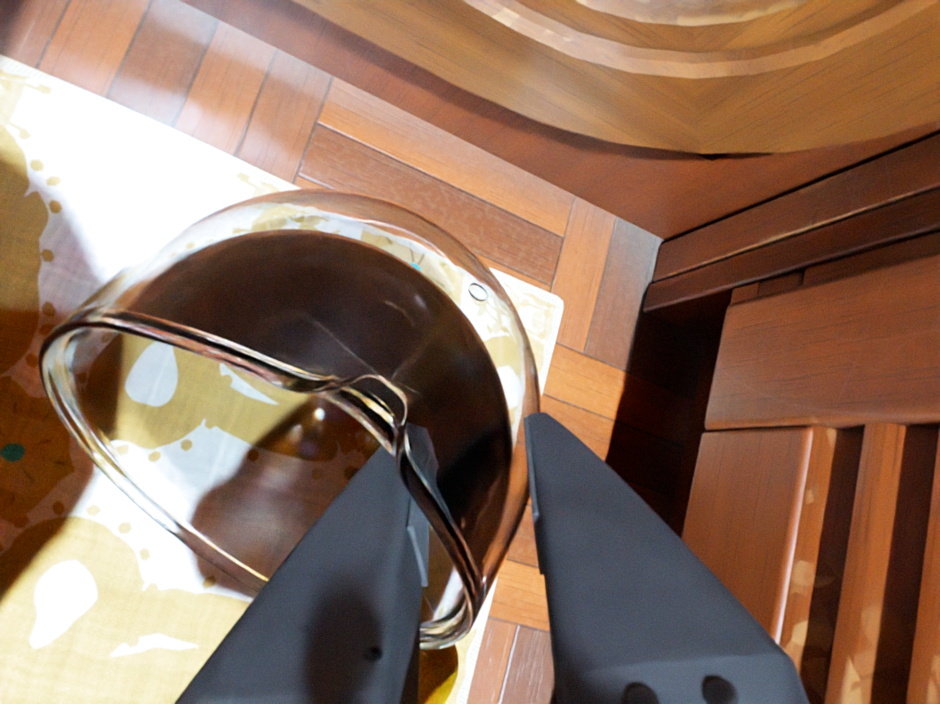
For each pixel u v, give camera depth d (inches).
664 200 13.41
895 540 7.68
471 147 13.34
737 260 12.34
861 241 10.13
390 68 11.81
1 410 9.91
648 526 5.47
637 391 14.15
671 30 9.10
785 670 4.33
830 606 8.18
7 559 9.73
